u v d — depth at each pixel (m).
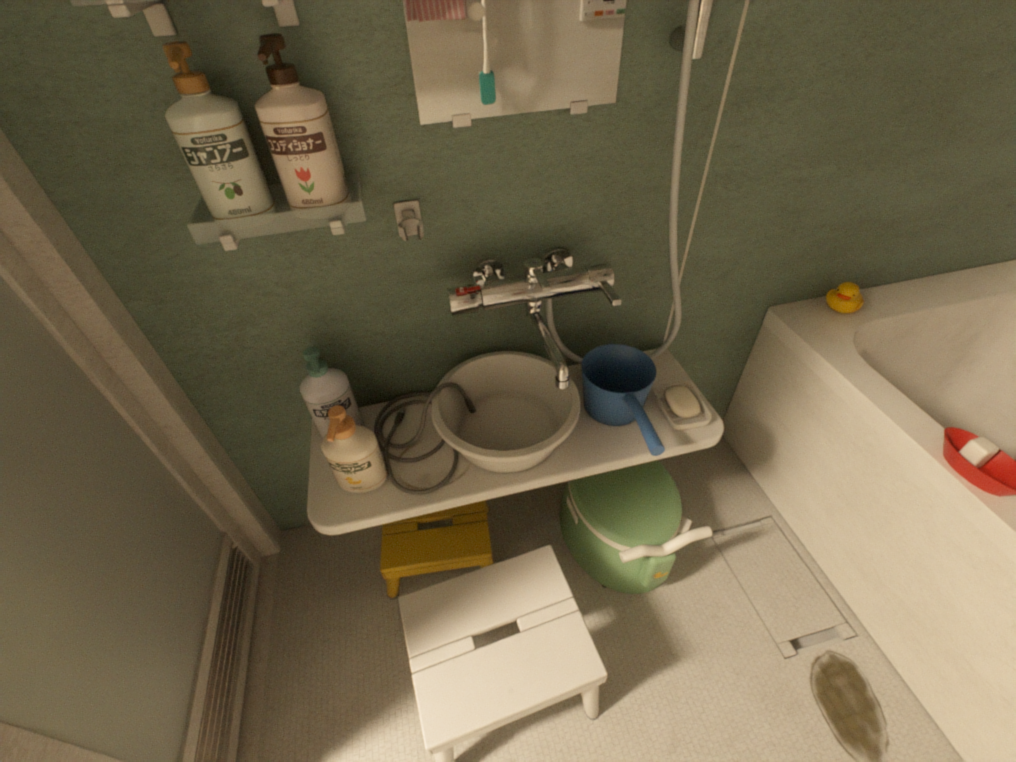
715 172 0.876
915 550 0.895
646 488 1.105
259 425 1.012
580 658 0.803
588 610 1.099
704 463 1.375
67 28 0.554
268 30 0.597
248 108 0.645
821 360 1.013
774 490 1.253
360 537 1.248
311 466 0.917
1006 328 1.199
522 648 0.817
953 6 0.781
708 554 1.183
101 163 0.646
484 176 0.781
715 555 1.181
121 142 0.636
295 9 0.587
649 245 0.948
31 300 0.642
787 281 1.106
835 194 0.975
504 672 0.792
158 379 0.834
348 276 0.839
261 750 0.934
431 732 0.737
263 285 0.812
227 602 1.006
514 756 0.914
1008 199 1.102
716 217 0.942
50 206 0.656
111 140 0.632
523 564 0.921
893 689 0.969
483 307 0.834
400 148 0.723
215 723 0.873
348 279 0.842
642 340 1.120
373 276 0.850
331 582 1.166
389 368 0.995
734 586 1.126
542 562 0.923
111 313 0.742
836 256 1.091
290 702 0.989
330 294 0.853
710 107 0.795
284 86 0.580
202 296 0.800
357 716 0.968
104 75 0.588
